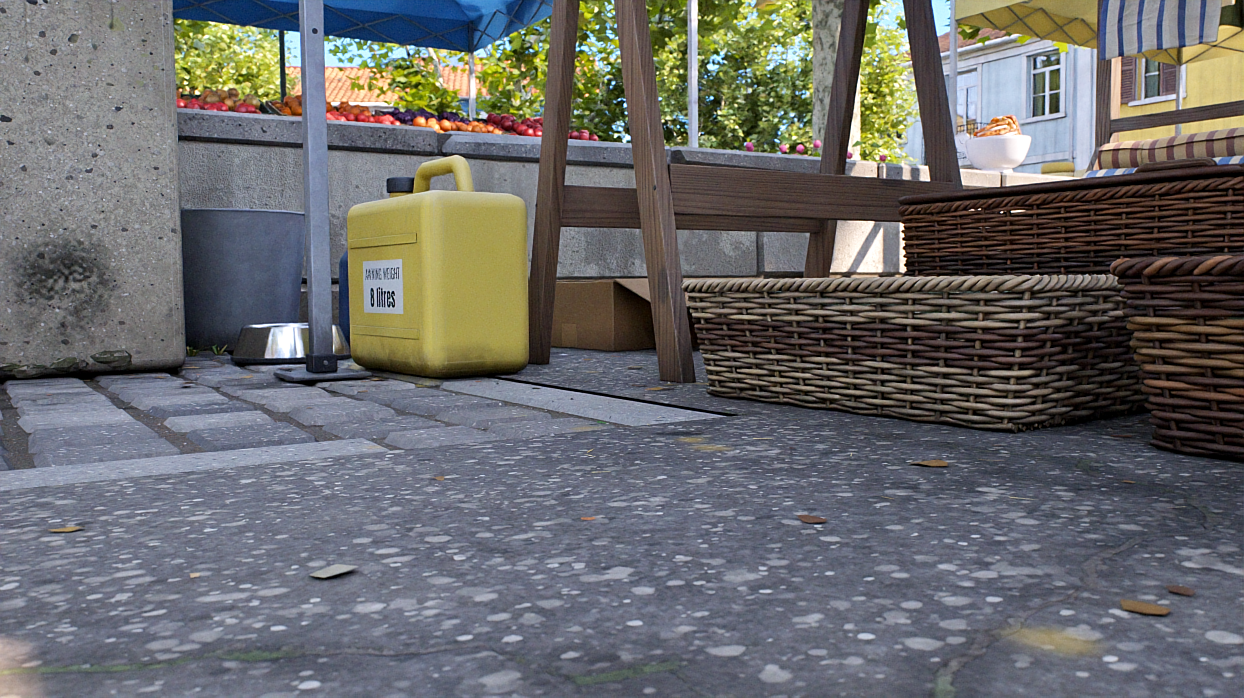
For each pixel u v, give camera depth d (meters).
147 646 0.333
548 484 0.595
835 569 0.413
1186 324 0.651
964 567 0.414
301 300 2.298
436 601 0.377
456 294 1.260
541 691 0.292
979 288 0.756
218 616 0.362
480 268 1.278
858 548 0.445
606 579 0.402
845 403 0.892
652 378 1.250
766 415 0.891
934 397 0.812
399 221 1.298
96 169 1.388
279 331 1.581
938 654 0.318
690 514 0.514
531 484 0.595
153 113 1.423
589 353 1.712
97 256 1.394
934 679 0.298
